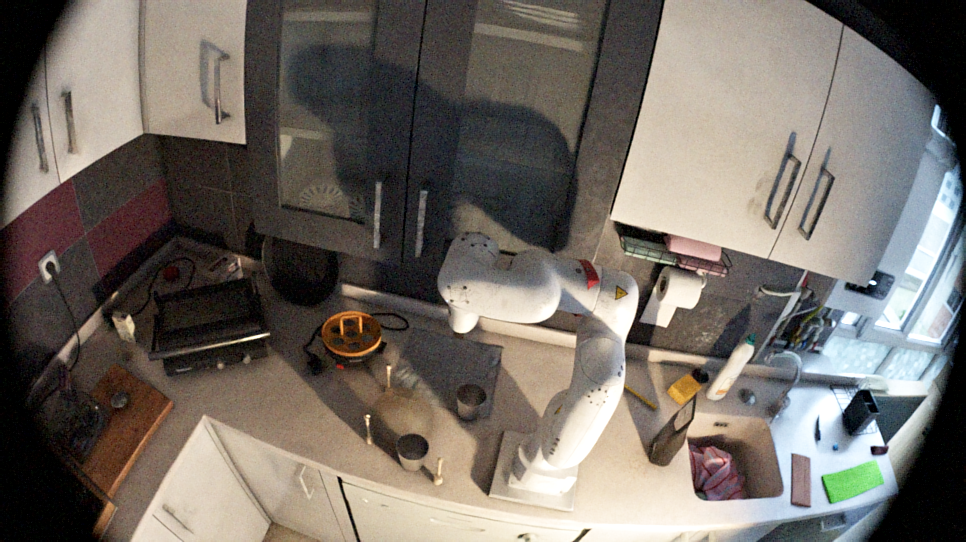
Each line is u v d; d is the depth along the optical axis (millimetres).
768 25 532
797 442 1032
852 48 496
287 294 1323
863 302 1064
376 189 771
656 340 1298
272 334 1184
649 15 577
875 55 483
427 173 783
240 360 1049
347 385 1090
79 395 770
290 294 1331
